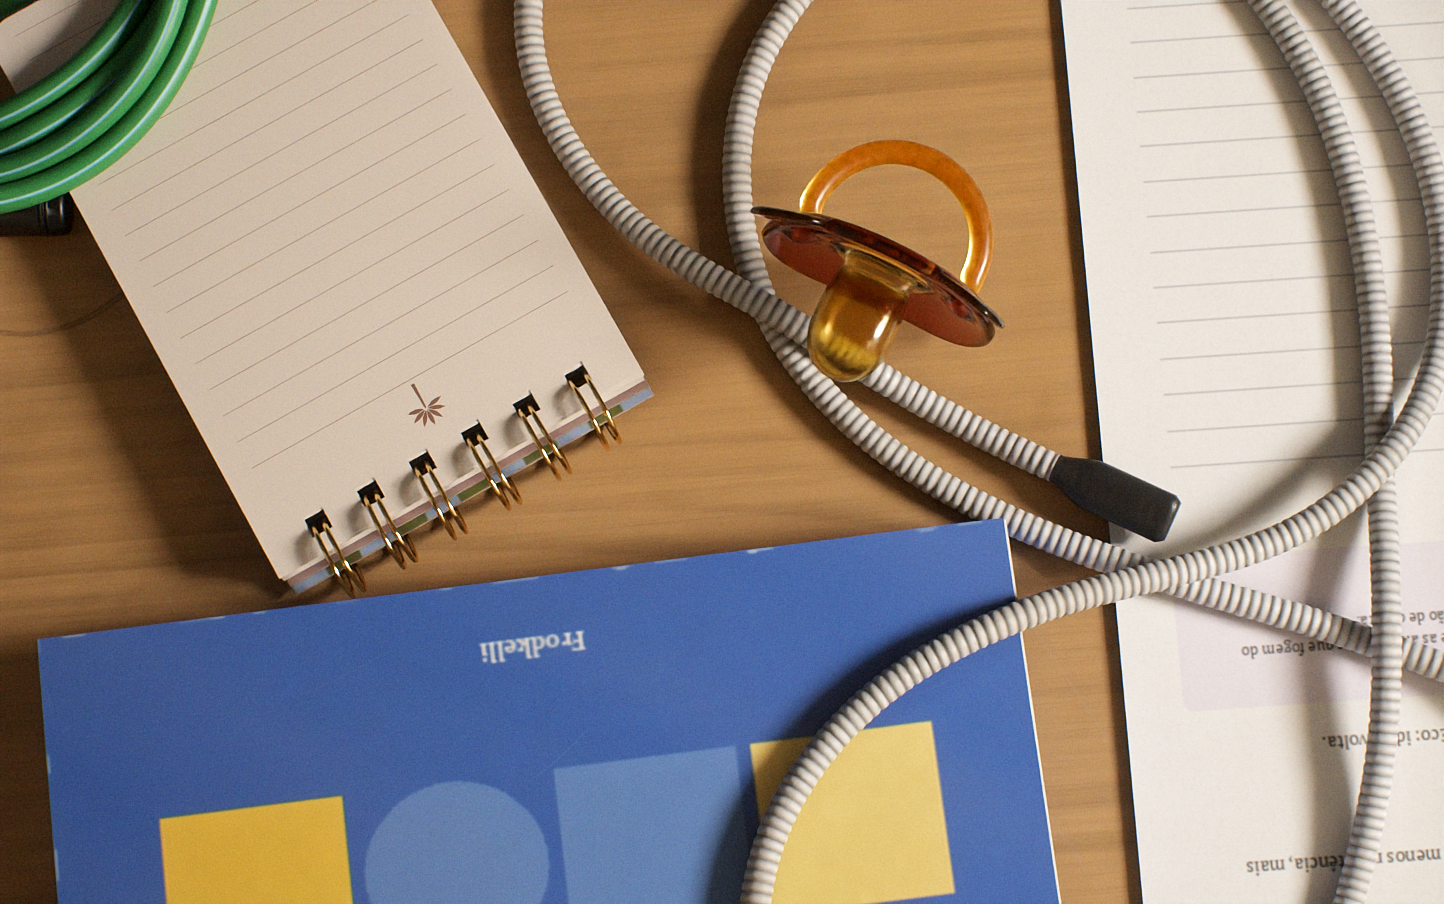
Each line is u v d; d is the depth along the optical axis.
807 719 0.610
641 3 0.663
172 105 0.647
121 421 0.646
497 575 0.640
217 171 0.644
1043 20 0.662
